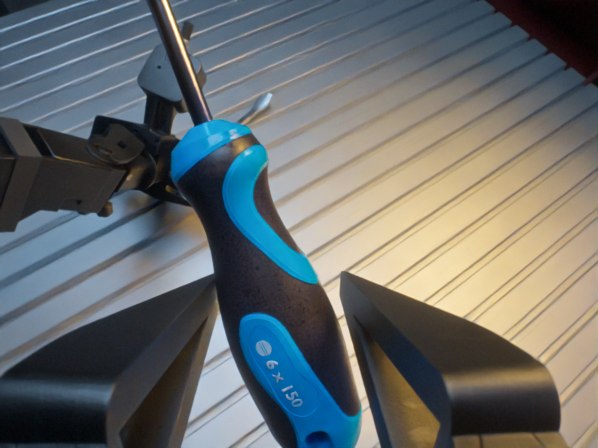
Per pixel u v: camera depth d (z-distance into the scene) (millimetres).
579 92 660
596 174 601
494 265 508
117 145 341
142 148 370
